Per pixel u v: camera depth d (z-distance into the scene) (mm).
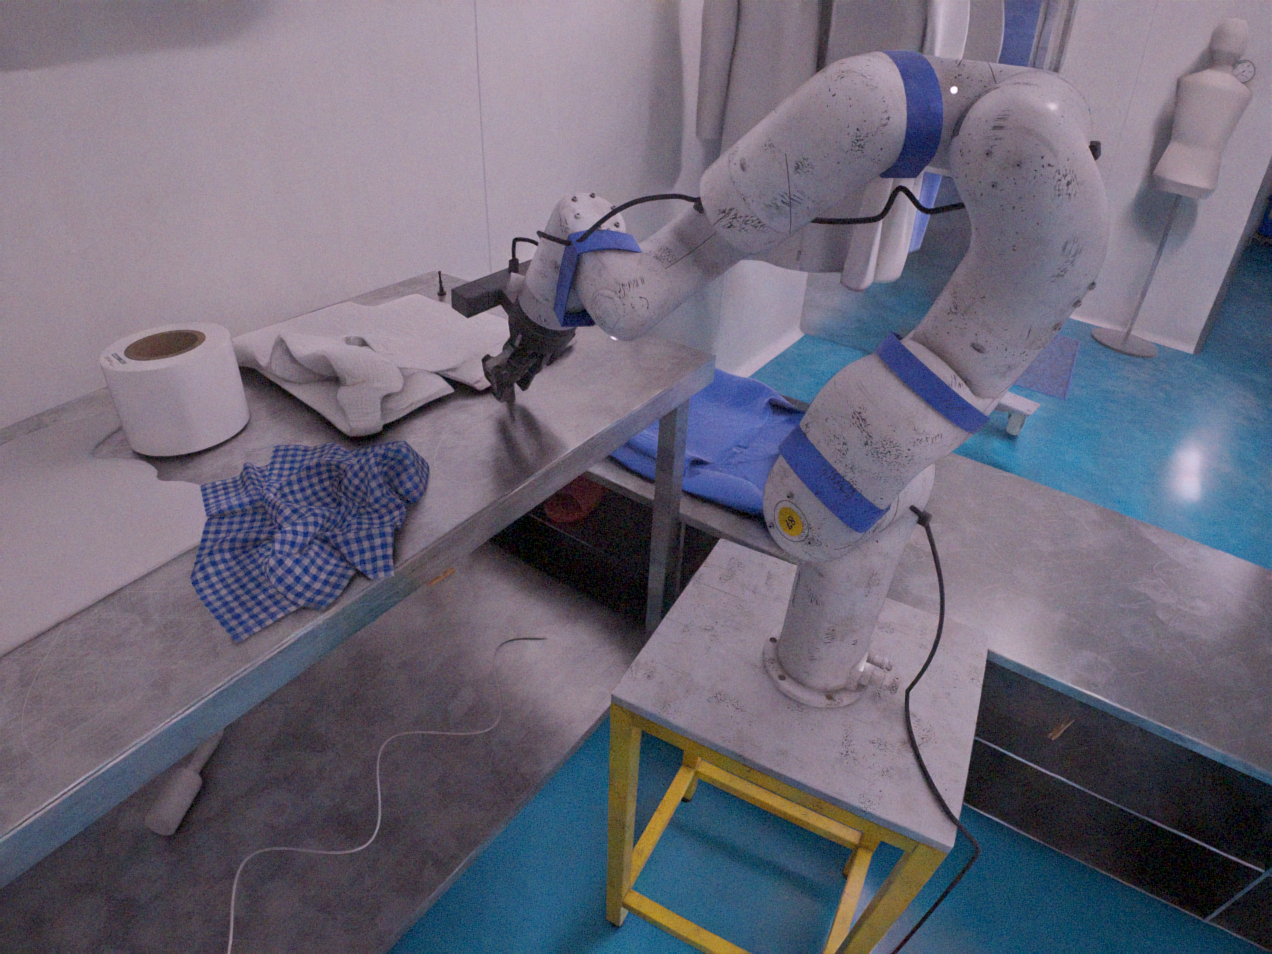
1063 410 2760
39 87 705
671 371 962
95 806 421
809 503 520
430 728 1188
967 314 443
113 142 805
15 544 596
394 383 825
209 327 781
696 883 1158
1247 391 3069
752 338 2877
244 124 944
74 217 800
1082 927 1065
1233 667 1003
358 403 768
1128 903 1093
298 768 1101
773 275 2826
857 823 627
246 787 1062
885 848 1213
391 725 1188
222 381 744
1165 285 3414
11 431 776
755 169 474
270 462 721
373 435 793
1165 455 2482
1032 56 2267
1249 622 1090
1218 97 2639
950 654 771
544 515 1647
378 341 930
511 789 1098
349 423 765
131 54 778
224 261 1001
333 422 789
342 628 577
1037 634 1074
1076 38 3136
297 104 999
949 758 654
